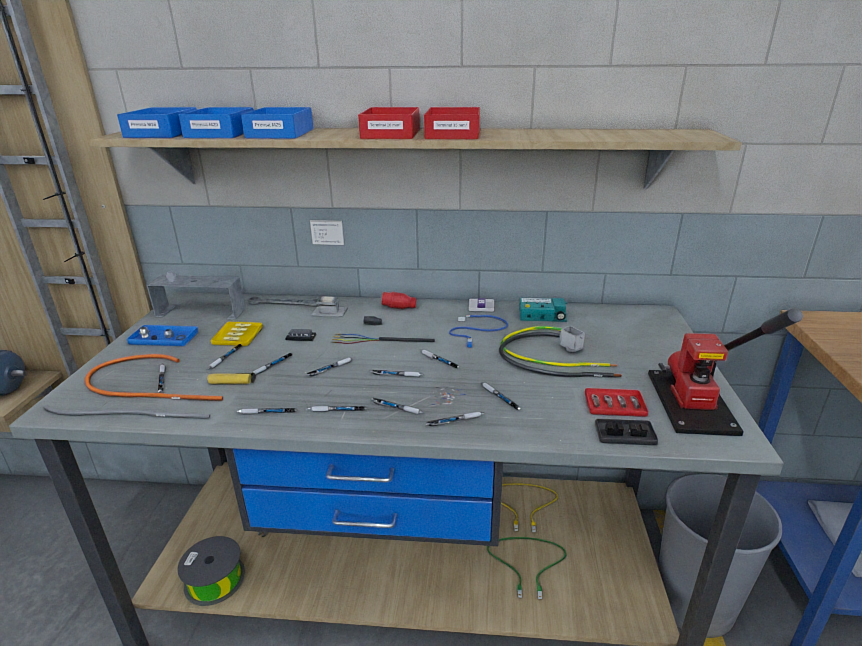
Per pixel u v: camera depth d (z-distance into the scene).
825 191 1.586
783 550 1.754
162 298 1.765
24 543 2.068
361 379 1.405
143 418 1.268
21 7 1.505
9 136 1.695
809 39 1.420
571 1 1.426
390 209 1.718
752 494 1.195
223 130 1.457
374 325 1.669
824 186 1.580
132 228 1.821
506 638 1.724
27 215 1.811
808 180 1.576
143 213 1.793
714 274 1.726
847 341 1.555
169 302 1.829
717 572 1.310
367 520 1.328
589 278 1.766
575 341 1.479
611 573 1.721
